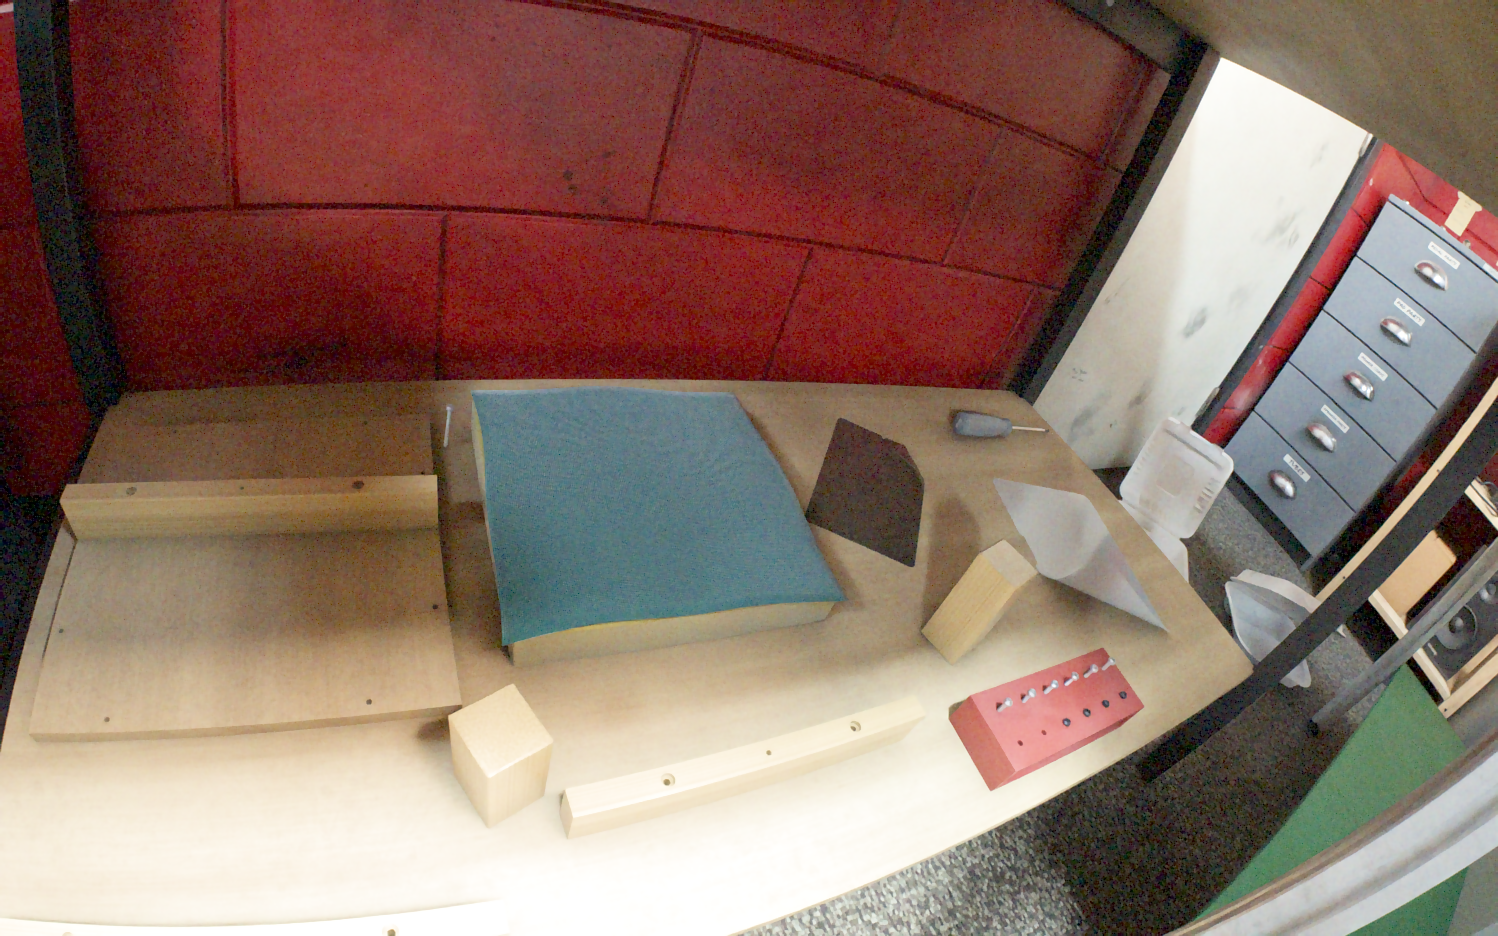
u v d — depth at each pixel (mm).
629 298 724
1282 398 1440
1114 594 653
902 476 756
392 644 427
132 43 361
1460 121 285
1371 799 567
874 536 665
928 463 793
